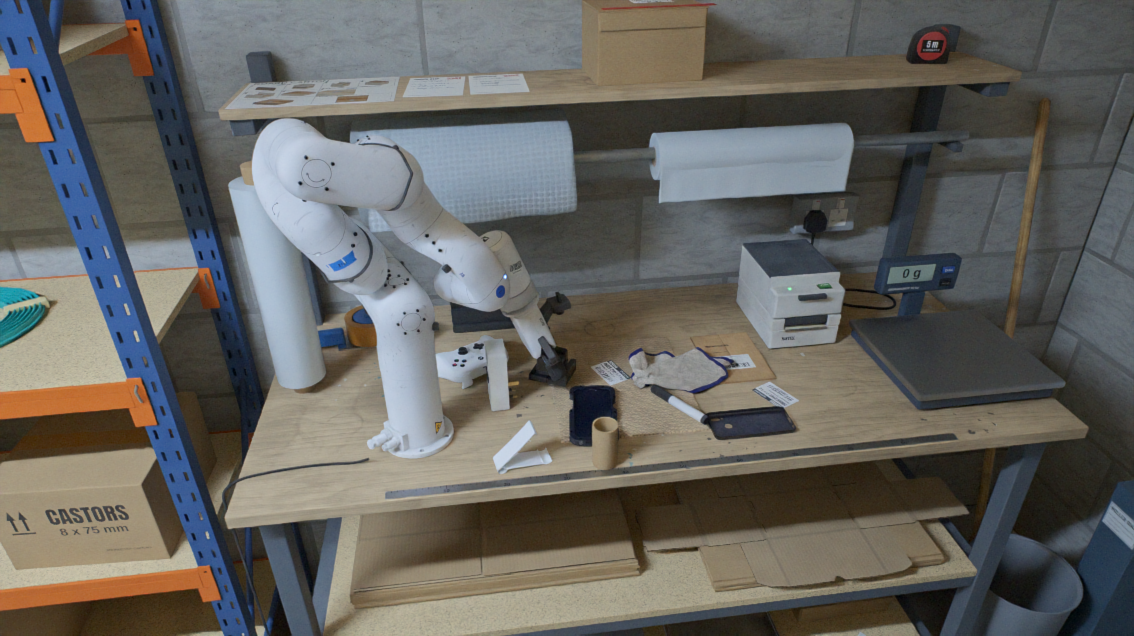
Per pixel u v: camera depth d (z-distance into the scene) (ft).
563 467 4.184
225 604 5.044
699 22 4.363
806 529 5.384
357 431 4.488
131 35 4.474
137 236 5.245
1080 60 5.530
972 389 4.485
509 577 5.021
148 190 5.095
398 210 3.626
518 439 4.147
